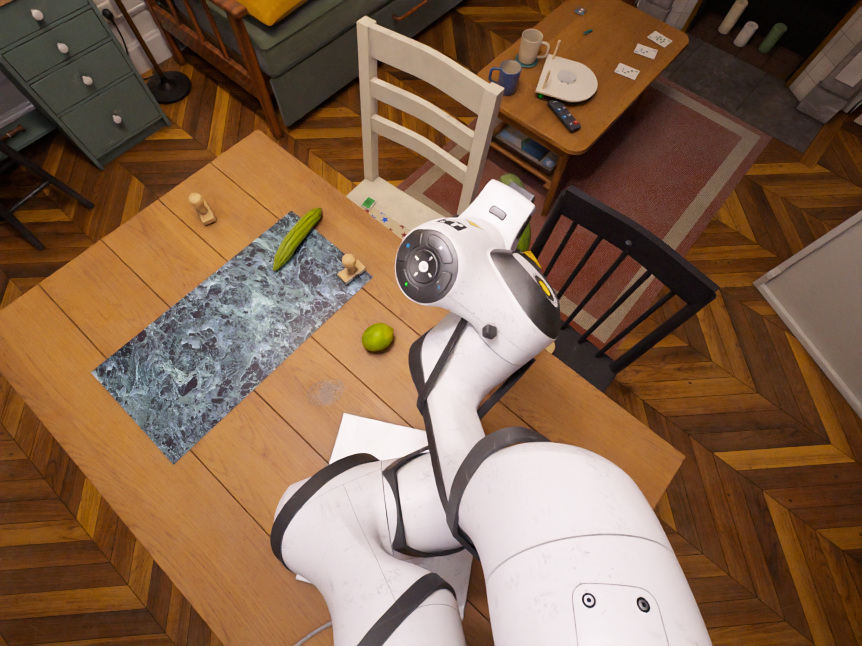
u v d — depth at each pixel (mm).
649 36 1846
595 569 208
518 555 231
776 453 1616
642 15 1903
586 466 256
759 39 2535
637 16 1899
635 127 2230
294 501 461
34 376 896
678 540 1492
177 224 1048
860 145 2230
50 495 1494
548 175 1894
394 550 452
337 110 2227
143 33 2194
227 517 803
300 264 1013
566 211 1009
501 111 1677
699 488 1560
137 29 1980
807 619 1412
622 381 1708
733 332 1803
